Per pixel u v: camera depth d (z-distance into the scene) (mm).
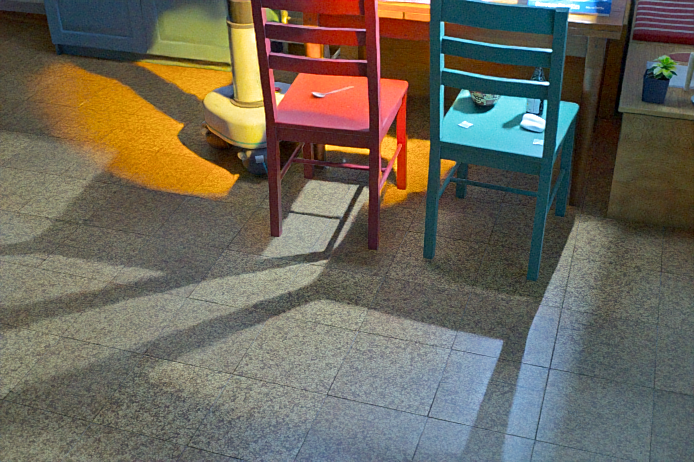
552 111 2666
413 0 3149
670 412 2465
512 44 3131
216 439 2422
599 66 3053
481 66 4051
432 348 2717
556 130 2721
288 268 3088
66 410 2528
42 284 3042
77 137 3971
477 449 2369
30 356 2728
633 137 3105
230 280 3036
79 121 4108
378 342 2746
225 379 2622
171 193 3539
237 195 3511
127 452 2389
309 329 2807
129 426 2470
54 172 3705
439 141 2891
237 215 3386
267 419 2481
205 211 3416
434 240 3087
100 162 3768
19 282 3054
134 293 2987
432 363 2660
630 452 2346
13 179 3664
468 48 2646
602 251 3129
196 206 3449
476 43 2628
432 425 2447
